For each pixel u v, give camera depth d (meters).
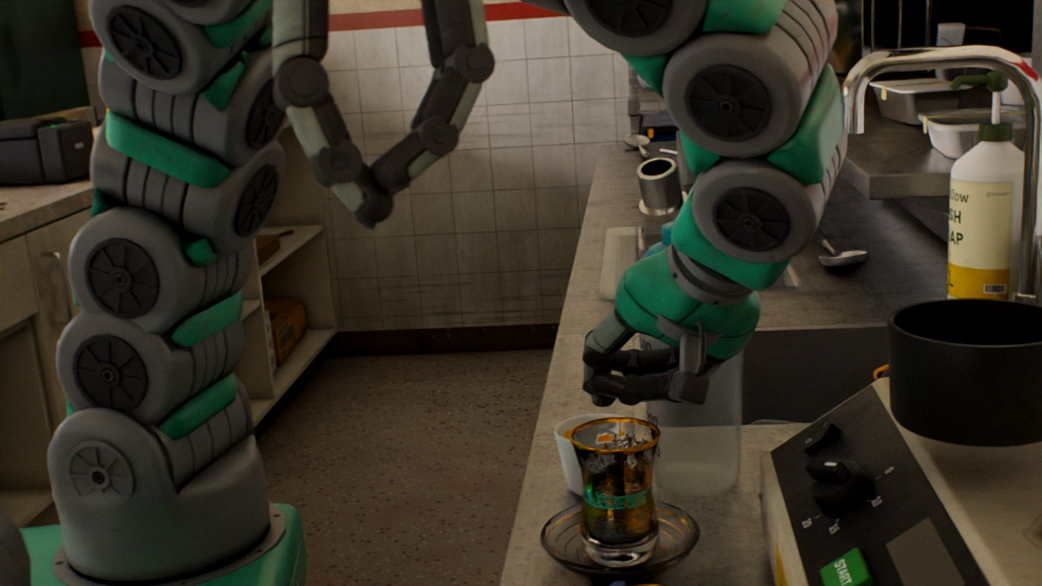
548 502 0.915
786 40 0.582
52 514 2.347
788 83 0.576
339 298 4.417
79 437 0.877
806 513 0.692
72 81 4.152
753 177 0.625
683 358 0.732
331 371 4.309
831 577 0.604
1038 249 1.098
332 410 3.891
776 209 0.630
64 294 2.277
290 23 0.466
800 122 0.609
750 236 0.650
